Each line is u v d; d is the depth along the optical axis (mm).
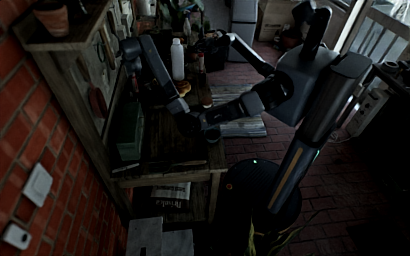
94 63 953
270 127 2507
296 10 815
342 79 782
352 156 2257
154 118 1338
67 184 745
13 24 530
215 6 5249
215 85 3022
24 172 548
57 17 548
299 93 884
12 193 506
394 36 2360
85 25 647
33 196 560
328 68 848
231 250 1616
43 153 629
